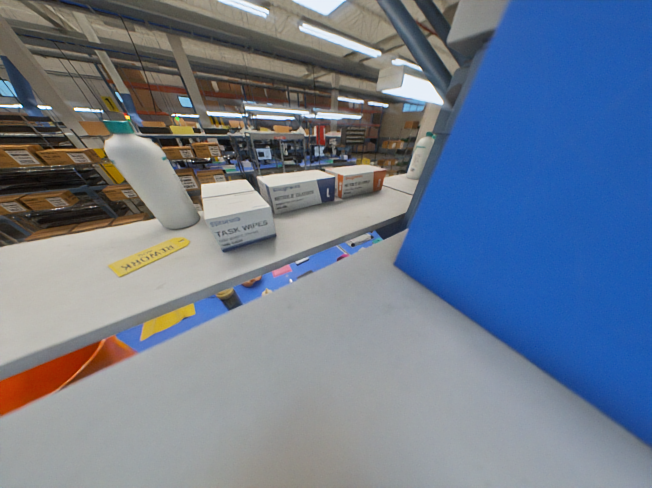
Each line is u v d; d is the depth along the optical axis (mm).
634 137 71
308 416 103
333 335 143
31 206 1567
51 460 87
